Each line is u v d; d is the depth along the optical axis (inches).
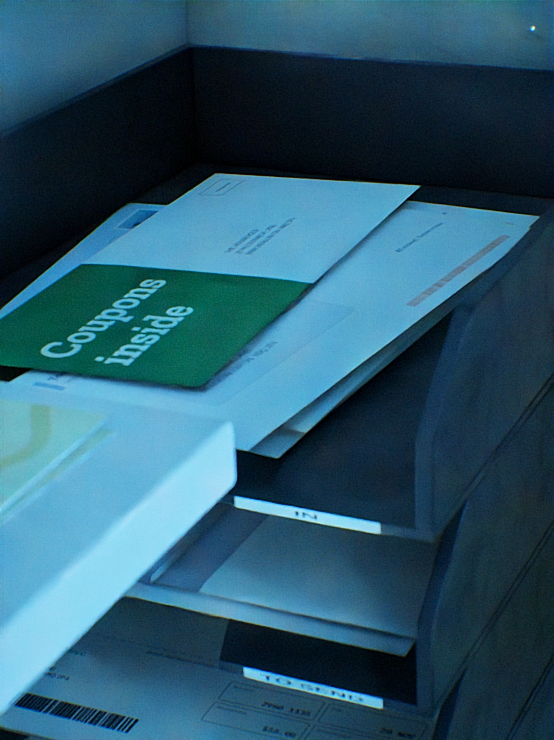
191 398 23.46
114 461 15.74
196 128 34.96
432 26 33.87
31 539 14.46
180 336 25.16
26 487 15.19
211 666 27.32
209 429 16.29
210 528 26.34
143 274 27.76
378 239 29.11
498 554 23.62
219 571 24.91
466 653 22.87
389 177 33.55
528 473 24.47
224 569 24.96
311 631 23.61
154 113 33.34
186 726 25.84
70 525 14.66
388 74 32.73
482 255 28.27
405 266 27.86
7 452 15.80
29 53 30.90
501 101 31.98
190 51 34.33
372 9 34.26
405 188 31.36
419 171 33.23
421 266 27.84
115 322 25.85
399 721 25.78
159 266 28.08
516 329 22.88
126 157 32.58
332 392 23.94
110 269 28.09
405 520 21.12
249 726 25.79
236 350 24.62
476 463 22.06
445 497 21.05
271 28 35.37
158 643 27.98
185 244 29.03
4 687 13.31
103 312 26.28
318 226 29.49
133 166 32.88
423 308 26.24
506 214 30.70
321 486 22.02
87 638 28.20
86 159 31.26
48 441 15.98
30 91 31.10
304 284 26.95
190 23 36.11
